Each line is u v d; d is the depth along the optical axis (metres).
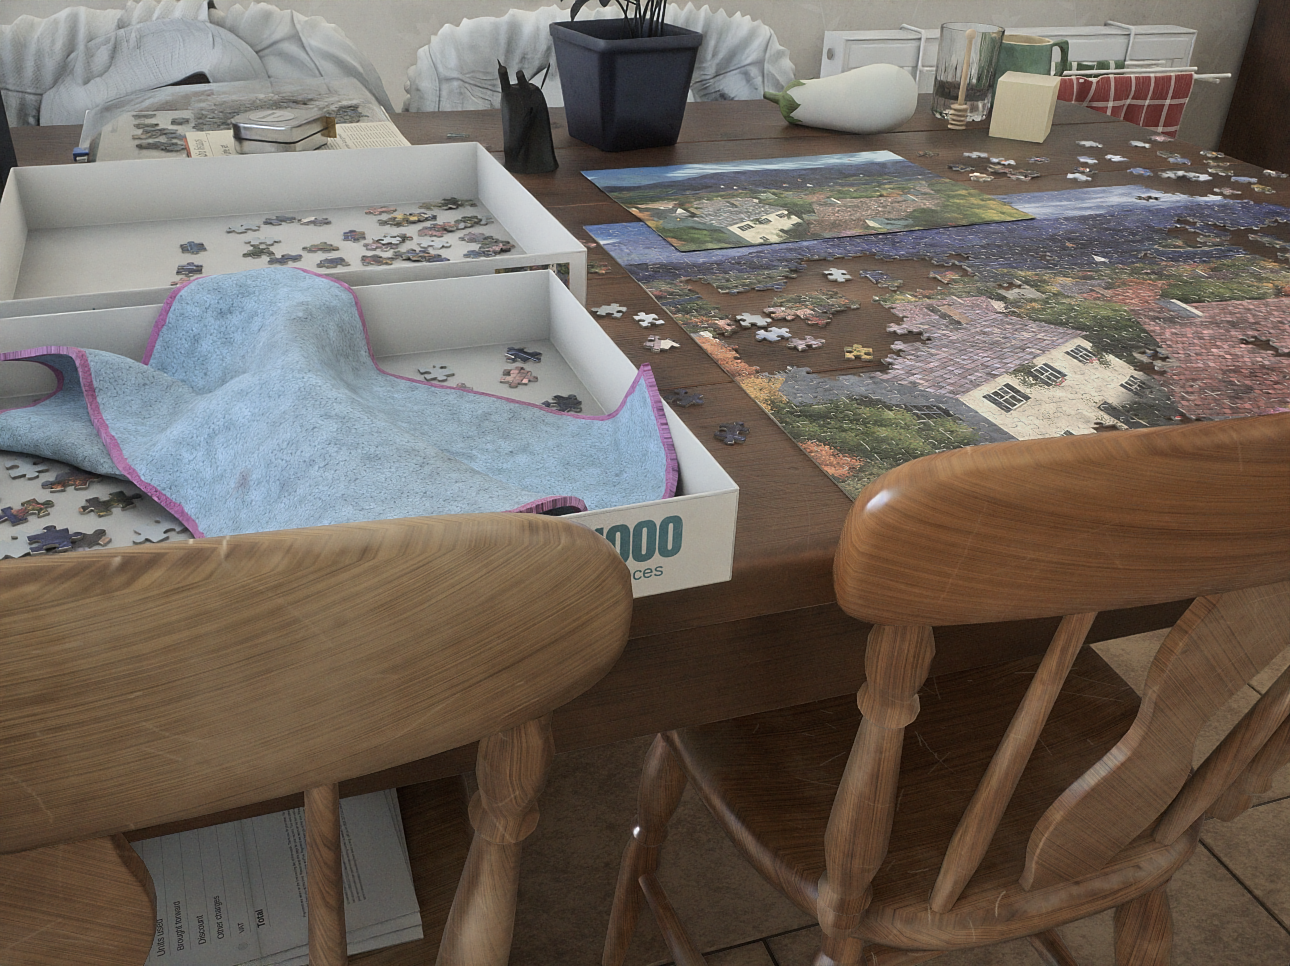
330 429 0.533
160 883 0.764
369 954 0.731
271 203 0.995
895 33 2.039
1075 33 2.112
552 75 1.473
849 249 0.970
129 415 0.624
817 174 1.176
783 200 1.086
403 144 1.074
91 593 0.330
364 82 1.385
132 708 0.359
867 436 0.674
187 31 1.315
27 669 0.336
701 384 0.734
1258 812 1.478
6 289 0.792
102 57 1.302
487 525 0.392
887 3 2.076
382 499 0.495
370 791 0.639
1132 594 0.542
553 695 0.462
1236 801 0.841
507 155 1.104
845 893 0.715
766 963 1.258
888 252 0.966
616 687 0.661
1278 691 0.718
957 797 0.871
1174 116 1.973
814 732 0.928
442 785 0.852
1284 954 1.292
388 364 0.735
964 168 1.212
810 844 0.817
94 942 0.453
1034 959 1.274
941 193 1.123
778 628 0.679
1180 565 0.531
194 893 0.758
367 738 0.416
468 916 0.560
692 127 1.338
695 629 0.659
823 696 0.720
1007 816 0.850
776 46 1.524
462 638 0.407
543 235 0.880
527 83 1.085
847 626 0.697
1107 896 0.796
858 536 0.504
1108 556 0.518
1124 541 0.512
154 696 0.359
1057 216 1.073
